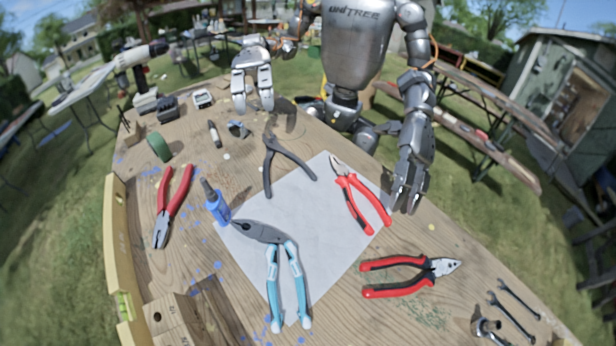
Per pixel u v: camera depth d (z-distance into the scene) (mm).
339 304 215
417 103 277
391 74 3507
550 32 1360
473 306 188
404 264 248
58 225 689
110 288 135
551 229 906
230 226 290
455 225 307
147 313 123
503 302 178
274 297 204
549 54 1641
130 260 204
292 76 2817
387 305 211
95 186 1055
